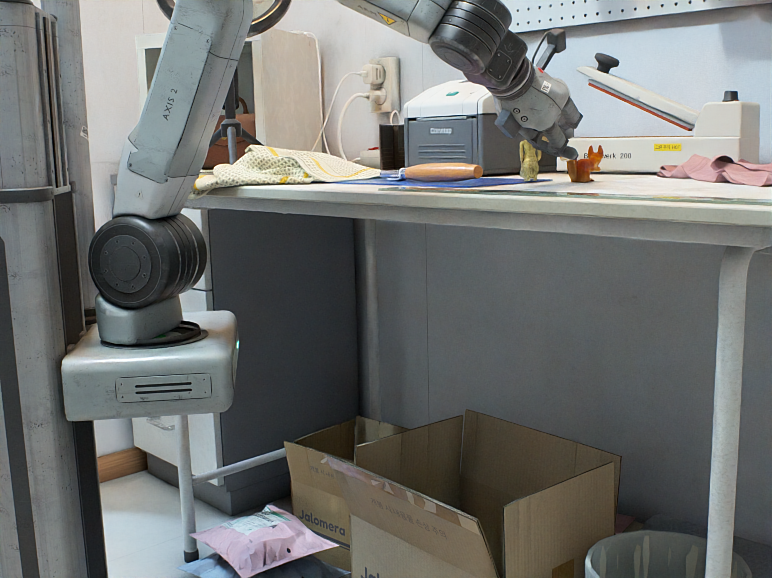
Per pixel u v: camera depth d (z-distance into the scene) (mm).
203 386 1072
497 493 1520
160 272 1079
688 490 1557
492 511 1535
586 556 1178
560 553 1251
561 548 1251
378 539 1385
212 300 1842
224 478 1912
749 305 1431
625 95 1416
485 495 1544
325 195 1204
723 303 851
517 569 1194
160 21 2129
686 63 1452
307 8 2131
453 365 1937
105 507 1997
